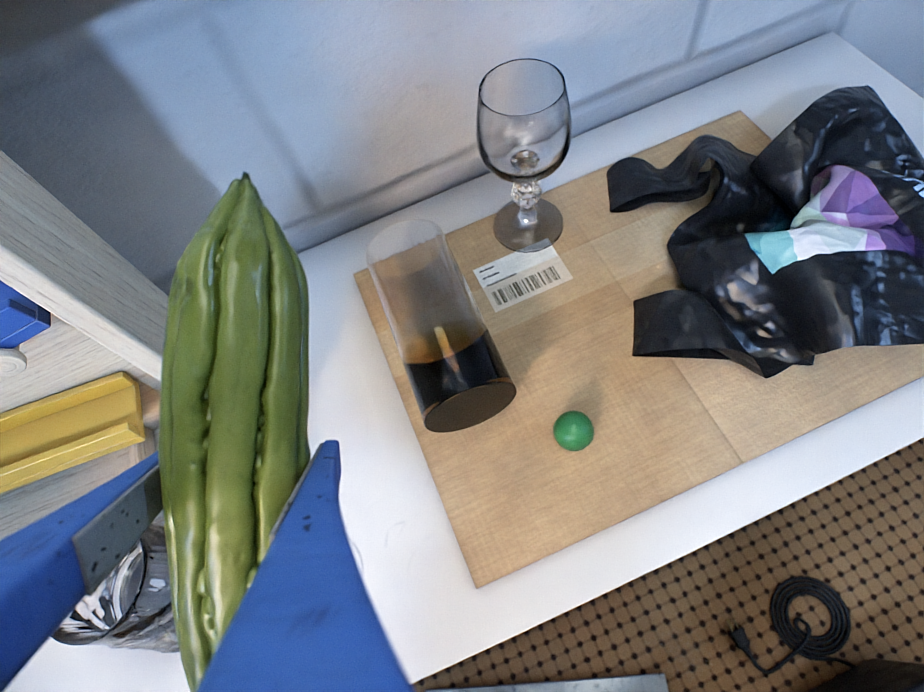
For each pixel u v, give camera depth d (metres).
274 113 0.414
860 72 0.537
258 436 0.119
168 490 0.118
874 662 0.880
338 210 0.519
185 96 0.377
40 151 0.368
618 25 0.468
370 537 0.400
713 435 0.391
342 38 0.387
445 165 0.525
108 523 0.108
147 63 0.351
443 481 0.406
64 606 0.096
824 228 0.360
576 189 0.515
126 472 0.124
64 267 0.244
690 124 0.538
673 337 0.400
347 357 0.474
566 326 0.450
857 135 0.451
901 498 1.034
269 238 0.120
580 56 0.480
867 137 0.451
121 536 0.112
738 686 0.939
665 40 0.502
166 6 0.329
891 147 0.450
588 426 0.382
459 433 0.421
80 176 0.394
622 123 0.552
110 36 0.330
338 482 0.133
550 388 0.427
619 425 0.405
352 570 0.087
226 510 0.115
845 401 0.388
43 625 0.090
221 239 0.115
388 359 0.461
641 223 0.486
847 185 0.398
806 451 0.381
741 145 0.510
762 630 0.972
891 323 0.349
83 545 0.100
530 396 0.427
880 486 1.049
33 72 0.329
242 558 0.117
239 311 0.112
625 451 0.396
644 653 0.984
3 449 0.363
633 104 0.555
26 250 0.222
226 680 0.066
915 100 0.510
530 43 0.450
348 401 0.455
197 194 0.445
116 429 0.352
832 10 0.552
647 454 0.392
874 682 0.799
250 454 0.116
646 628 1.002
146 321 0.299
